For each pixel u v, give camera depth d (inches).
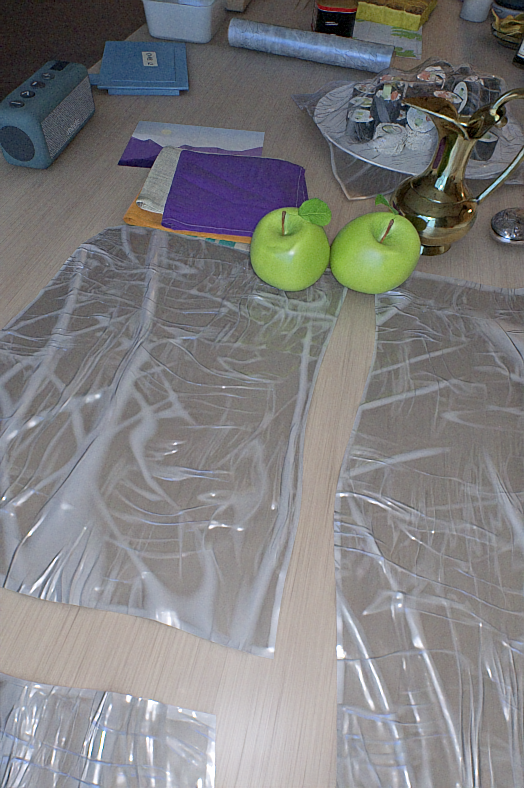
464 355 17.68
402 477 14.47
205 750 10.22
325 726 10.61
